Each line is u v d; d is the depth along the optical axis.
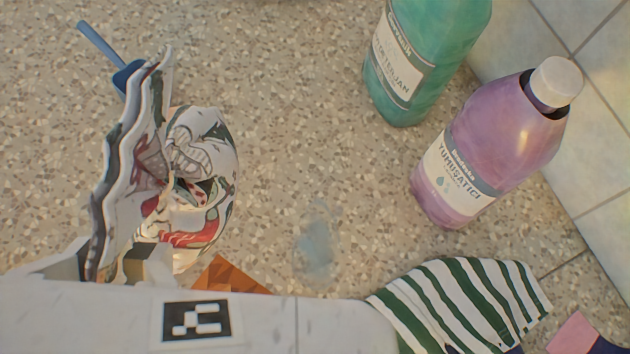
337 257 0.574
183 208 0.236
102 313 0.146
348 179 0.613
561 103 0.392
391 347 0.138
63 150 0.571
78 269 0.194
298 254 0.568
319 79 0.662
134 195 0.195
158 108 0.203
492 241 0.612
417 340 0.515
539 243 0.621
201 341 0.138
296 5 0.704
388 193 0.614
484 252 0.605
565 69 0.391
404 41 0.540
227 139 0.277
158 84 0.195
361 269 0.573
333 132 0.635
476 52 0.686
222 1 0.686
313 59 0.673
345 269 0.570
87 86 0.606
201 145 0.246
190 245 0.262
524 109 0.413
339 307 0.157
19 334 0.134
